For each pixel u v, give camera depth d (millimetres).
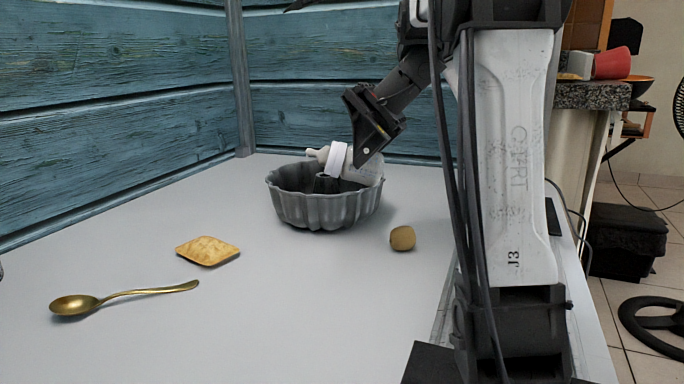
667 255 2008
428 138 1193
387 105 598
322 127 1320
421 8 476
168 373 456
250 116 1400
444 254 702
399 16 559
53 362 476
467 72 260
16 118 750
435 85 291
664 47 2719
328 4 1179
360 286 615
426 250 718
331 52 1224
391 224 829
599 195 2837
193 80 1177
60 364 473
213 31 1235
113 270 683
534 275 293
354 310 559
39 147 794
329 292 603
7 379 451
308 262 690
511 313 294
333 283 626
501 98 290
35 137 785
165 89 1082
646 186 2982
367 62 1191
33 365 472
